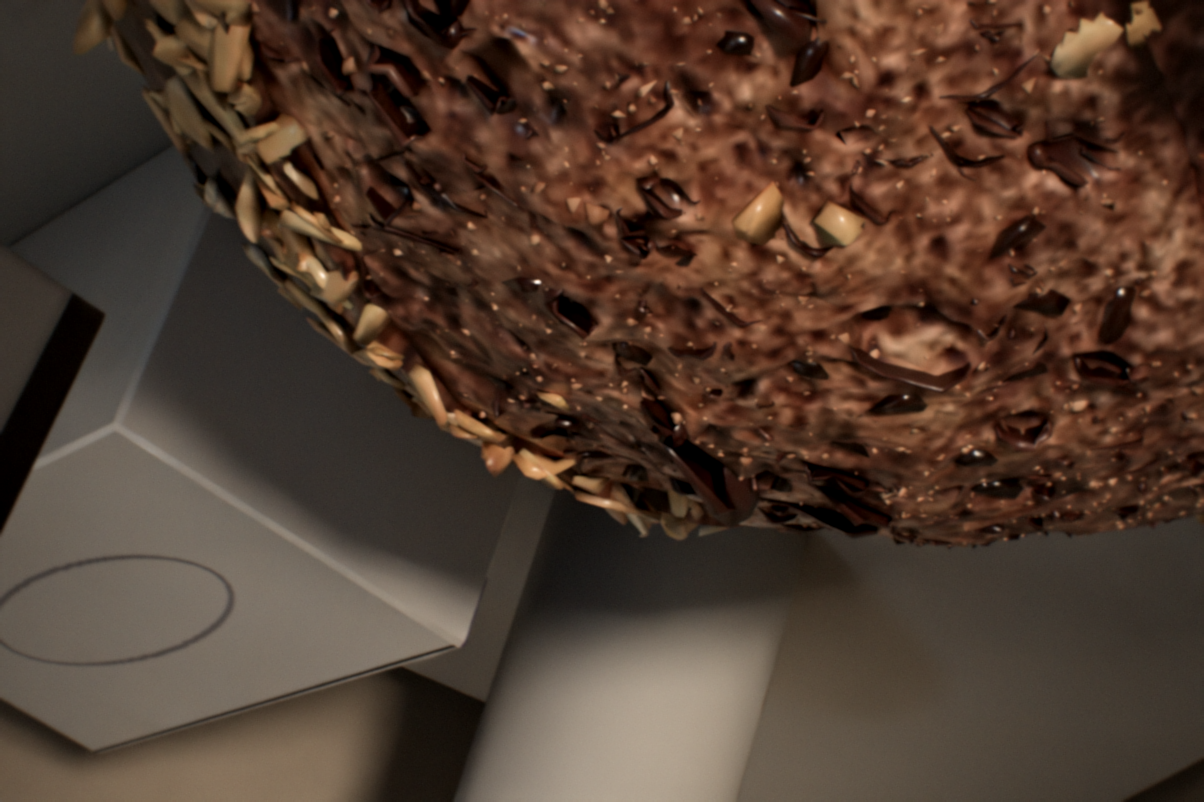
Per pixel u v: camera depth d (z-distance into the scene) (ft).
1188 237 0.722
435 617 1.240
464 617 1.250
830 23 0.649
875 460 0.784
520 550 1.561
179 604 1.296
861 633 1.529
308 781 1.823
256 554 1.225
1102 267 0.723
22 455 0.325
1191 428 0.796
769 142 0.674
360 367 1.247
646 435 0.801
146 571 1.275
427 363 0.811
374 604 1.234
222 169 0.797
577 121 0.671
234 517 1.200
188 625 1.314
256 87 0.718
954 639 1.504
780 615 1.417
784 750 1.687
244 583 1.255
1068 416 0.776
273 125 0.726
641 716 1.338
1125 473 0.813
